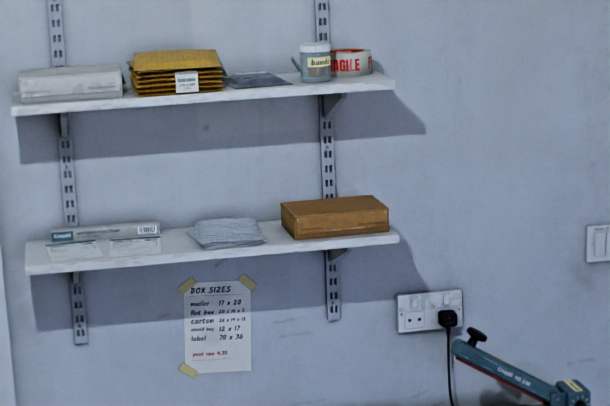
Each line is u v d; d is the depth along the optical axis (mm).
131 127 3006
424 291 3204
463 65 3104
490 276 3225
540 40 3122
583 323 3292
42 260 2839
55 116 2972
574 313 3282
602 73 3165
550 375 3307
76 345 3089
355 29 3044
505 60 3118
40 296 3051
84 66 2882
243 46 3010
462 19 3081
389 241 2917
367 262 3165
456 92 3115
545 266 3243
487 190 3178
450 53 3093
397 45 3068
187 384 3154
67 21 2933
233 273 3116
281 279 3139
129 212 3045
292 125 3066
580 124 3182
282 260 3129
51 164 2993
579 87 3162
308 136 3078
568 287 3265
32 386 3092
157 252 2860
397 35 3063
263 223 3067
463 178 3161
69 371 3100
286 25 3016
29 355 3076
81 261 2818
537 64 3133
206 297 3116
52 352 3083
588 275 3267
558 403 3052
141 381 3134
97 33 2949
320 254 3142
